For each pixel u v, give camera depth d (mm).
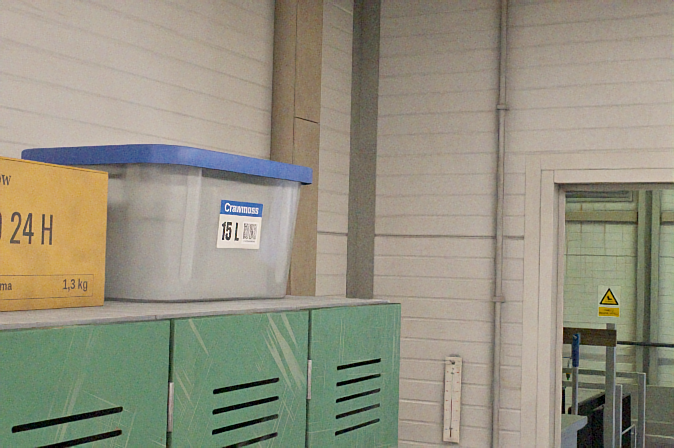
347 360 1405
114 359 962
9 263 1040
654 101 2249
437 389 2450
